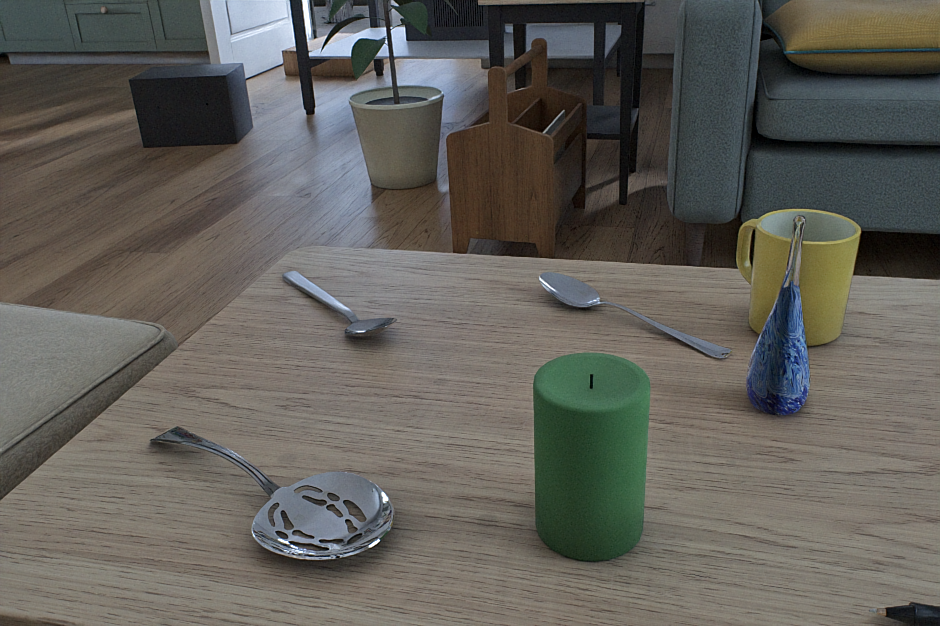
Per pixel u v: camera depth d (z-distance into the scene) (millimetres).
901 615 440
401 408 657
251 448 617
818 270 679
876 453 579
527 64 4222
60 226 2392
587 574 488
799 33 1630
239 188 2641
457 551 510
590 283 850
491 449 603
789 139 1664
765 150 1715
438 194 2499
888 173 1663
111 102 3938
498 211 1974
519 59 1992
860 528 513
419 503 552
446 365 714
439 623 460
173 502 565
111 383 912
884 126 1600
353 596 481
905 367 678
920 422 609
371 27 4138
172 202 2544
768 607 460
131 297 1928
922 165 1642
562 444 467
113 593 492
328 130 3265
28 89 4332
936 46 1578
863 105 1594
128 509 560
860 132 1615
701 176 1736
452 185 1980
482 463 588
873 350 704
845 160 1674
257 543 525
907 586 469
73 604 485
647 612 461
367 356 734
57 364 904
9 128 3544
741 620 453
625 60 2166
